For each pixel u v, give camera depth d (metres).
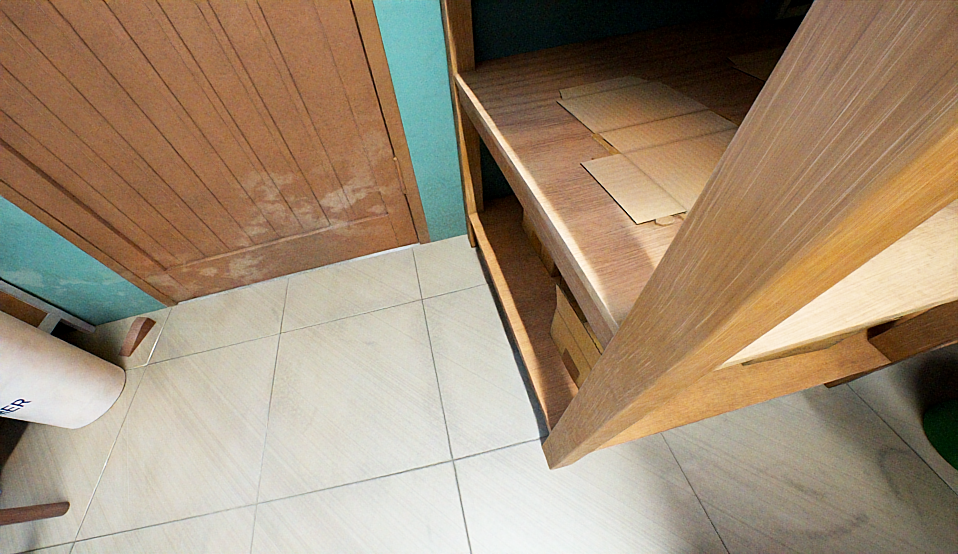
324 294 0.895
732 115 0.363
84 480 0.647
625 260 0.249
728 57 0.463
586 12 0.571
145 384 0.783
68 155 0.587
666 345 0.165
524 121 0.413
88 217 0.678
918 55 0.060
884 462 0.489
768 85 0.088
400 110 0.648
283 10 0.497
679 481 0.519
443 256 0.924
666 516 0.492
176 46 0.498
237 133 0.625
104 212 0.691
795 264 0.094
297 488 0.592
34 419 0.647
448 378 0.694
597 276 0.243
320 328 0.823
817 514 0.464
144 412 0.733
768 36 0.505
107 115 0.552
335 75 0.587
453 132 0.709
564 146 0.363
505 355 0.710
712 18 0.594
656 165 0.316
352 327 0.812
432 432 0.627
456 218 0.912
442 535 0.519
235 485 0.607
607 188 0.301
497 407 0.641
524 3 0.543
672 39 0.544
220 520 0.572
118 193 0.665
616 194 0.294
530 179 0.331
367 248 0.936
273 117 0.620
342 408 0.681
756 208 0.101
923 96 0.061
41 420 0.657
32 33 0.449
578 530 0.498
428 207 0.861
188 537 0.560
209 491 0.606
